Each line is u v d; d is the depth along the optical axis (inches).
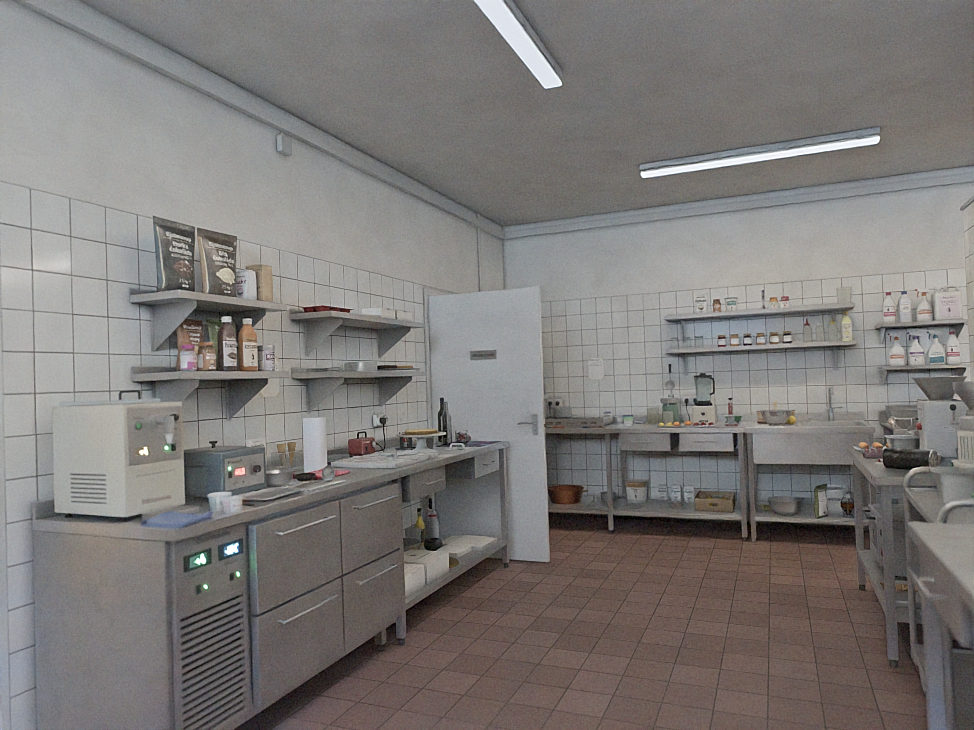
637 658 125.77
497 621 147.64
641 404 248.29
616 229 252.33
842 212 223.13
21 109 96.52
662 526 234.56
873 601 152.09
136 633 86.88
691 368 241.45
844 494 202.55
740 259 235.39
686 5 112.69
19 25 96.73
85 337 103.91
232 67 128.77
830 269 224.46
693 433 215.55
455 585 174.86
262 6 108.60
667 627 140.63
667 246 245.07
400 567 134.30
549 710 107.19
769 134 175.47
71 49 103.90
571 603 157.72
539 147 179.20
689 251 242.07
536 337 194.34
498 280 264.17
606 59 130.86
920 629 134.84
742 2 112.37
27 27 97.78
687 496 235.26
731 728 99.84
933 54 133.58
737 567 182.12
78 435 93.53
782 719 101.90
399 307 192.31
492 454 182.46
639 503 236.69
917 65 138.22
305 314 146.65
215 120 130.70
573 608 154.26
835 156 195.56
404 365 175.85
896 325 207.63
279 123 145.60
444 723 104.26
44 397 97.70
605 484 253.41
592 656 127.36
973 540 68.85
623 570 183.05
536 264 264.55
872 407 219.38
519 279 267.29
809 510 214.84
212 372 112.76
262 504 100.58
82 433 93.22
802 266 227.75
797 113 161.79
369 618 123.53
